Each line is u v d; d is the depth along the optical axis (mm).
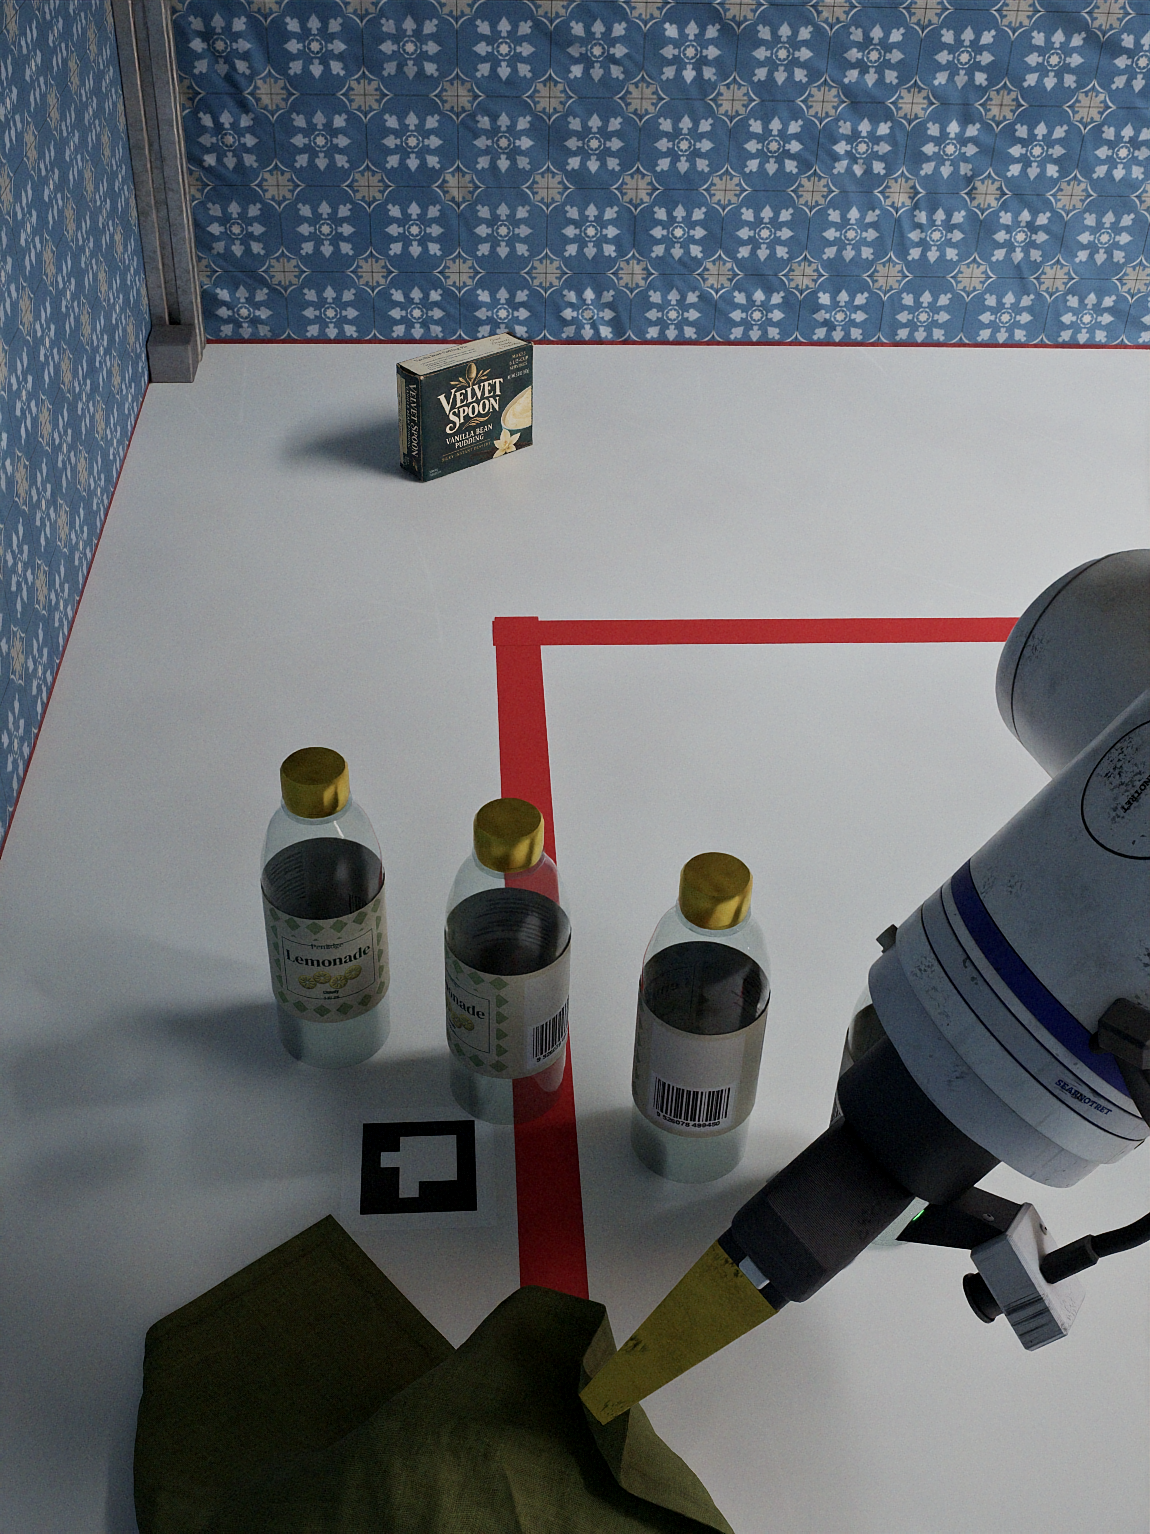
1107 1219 811
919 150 1461
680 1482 631
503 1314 697
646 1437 649
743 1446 714
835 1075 877
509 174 1454
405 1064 874
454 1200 808
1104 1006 492
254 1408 718
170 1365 727
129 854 992
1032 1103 505
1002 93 1435
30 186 1065
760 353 1552
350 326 1530
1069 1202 818
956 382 1518
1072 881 498
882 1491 700
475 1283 773
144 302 1446
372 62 1391
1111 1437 722
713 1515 621
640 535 1293
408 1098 856
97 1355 737
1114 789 498
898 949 542
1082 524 1328
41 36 1094
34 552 1070
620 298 1528
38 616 1079
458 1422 635
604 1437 626
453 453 1346
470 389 1326
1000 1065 506
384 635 1177
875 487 1363
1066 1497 700
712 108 1429
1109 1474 709
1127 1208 816
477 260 1499
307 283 1503
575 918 962
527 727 1100
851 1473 706
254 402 1445
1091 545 1303
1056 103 1443
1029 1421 727
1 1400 719
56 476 1130
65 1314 753
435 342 1544
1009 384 1519
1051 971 498
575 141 1440
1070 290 1548
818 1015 910
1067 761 680
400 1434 632
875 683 1151
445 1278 774
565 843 1012
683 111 1430
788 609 1219
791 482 1365
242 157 1432
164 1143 829
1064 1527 690
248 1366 734
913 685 1151
